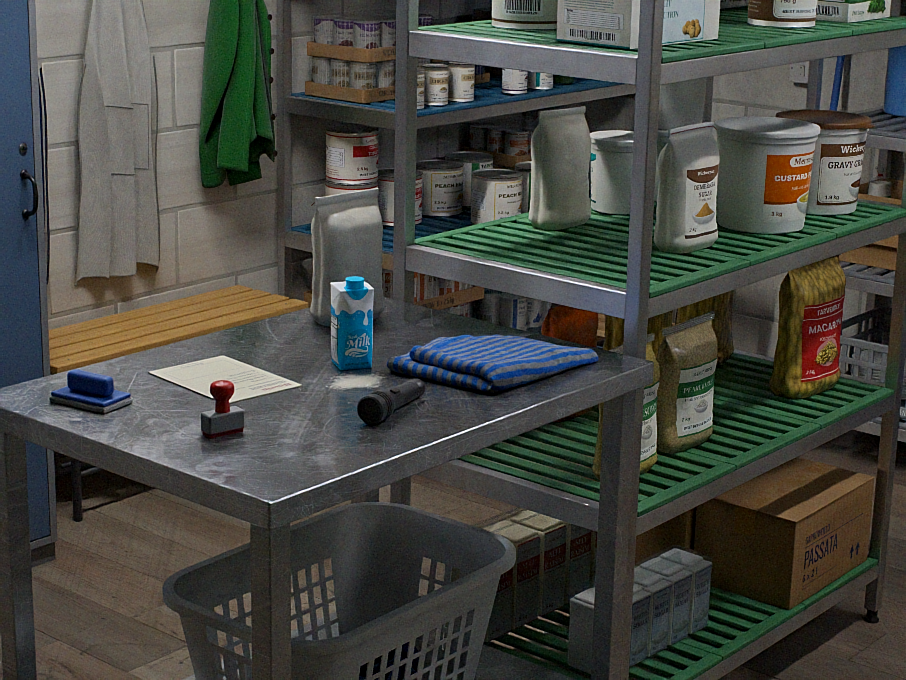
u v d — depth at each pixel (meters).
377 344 3.053
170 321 4.790
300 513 2.376
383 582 3.299
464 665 3.084
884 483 3.949
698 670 3.440
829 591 3.823
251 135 4.885
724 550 3.786
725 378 3.948
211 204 5.085
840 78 5.327
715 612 3.701
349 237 3.118
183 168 4.974
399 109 3.277
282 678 2.444
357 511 3.280
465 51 3.152
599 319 5.574
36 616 3.982
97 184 4.693
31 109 3.974
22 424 2.652
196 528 4.504
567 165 3.473
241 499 2.361
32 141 3.992
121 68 4.636
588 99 5.525
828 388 3.865
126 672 3.728
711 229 3.355
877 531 3.984
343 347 2.891
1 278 3.999
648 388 3.286
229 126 4.889
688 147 3.287
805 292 3.735
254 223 5.231
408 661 2.930
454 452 2.612
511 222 3.558
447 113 5.015
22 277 4.043
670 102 3.719
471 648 3.078
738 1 3.822
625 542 3.071
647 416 3.291
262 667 2.433
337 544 3.252
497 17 3.295
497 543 3.139
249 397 2.747
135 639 3.881
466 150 5.838
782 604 3.722
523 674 3.232
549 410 2.780
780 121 3.586
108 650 3.826
